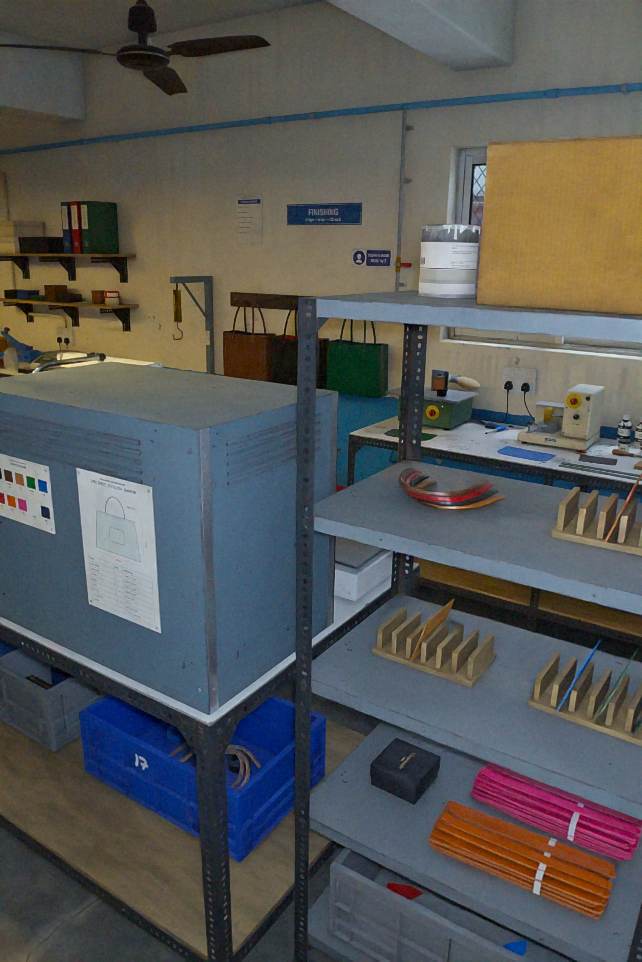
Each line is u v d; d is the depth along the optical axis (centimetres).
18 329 598.6
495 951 141.5
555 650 159.1
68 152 515.9
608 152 100.4
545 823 153.5
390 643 158.9
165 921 164.5
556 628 342.5
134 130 476.5
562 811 152.7
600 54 315.8
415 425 372.5
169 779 190.9
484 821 149.2
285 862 182.3
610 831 147.1
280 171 422.6
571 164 103.5
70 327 560.9
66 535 147.3
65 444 139.5
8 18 411.3
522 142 106.4
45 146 518.3
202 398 144.7
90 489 138.8
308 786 155.1
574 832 150.6
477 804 162.4
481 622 171.1
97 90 486.1
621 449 329.5
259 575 141.9
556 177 105.1
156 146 469.5
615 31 310.1
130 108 473.8
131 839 188.2
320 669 150.6
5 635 168.4
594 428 334.7
